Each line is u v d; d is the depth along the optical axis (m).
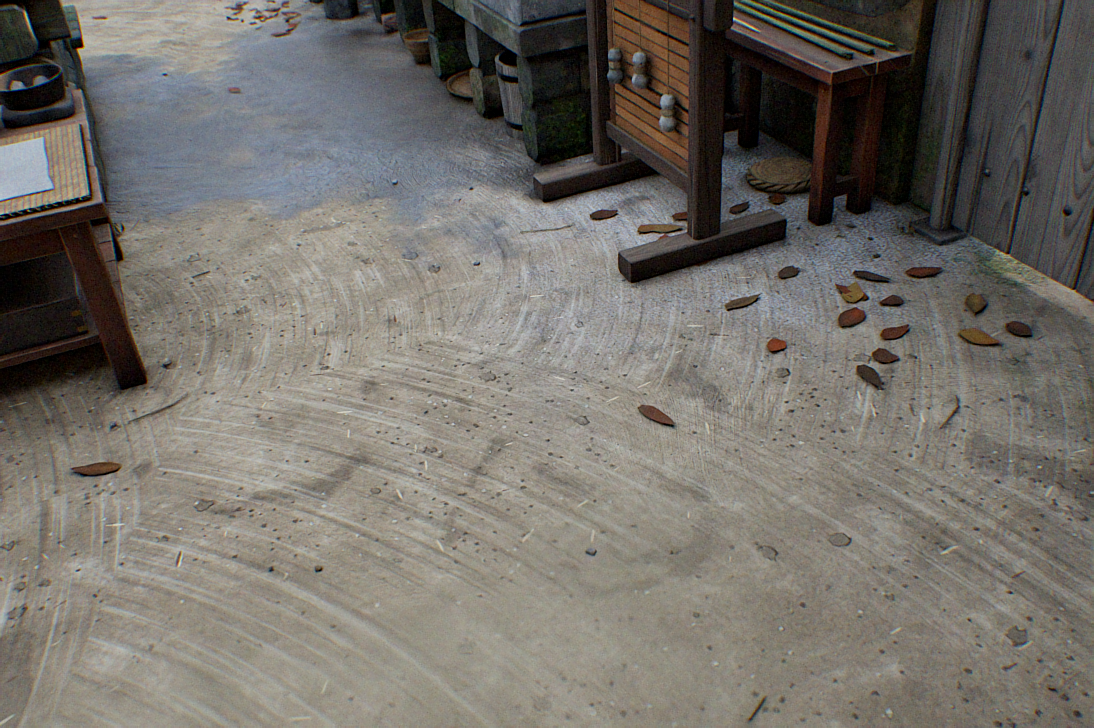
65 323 2.048
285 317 2.288
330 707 1.402
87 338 2.066
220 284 2.440
